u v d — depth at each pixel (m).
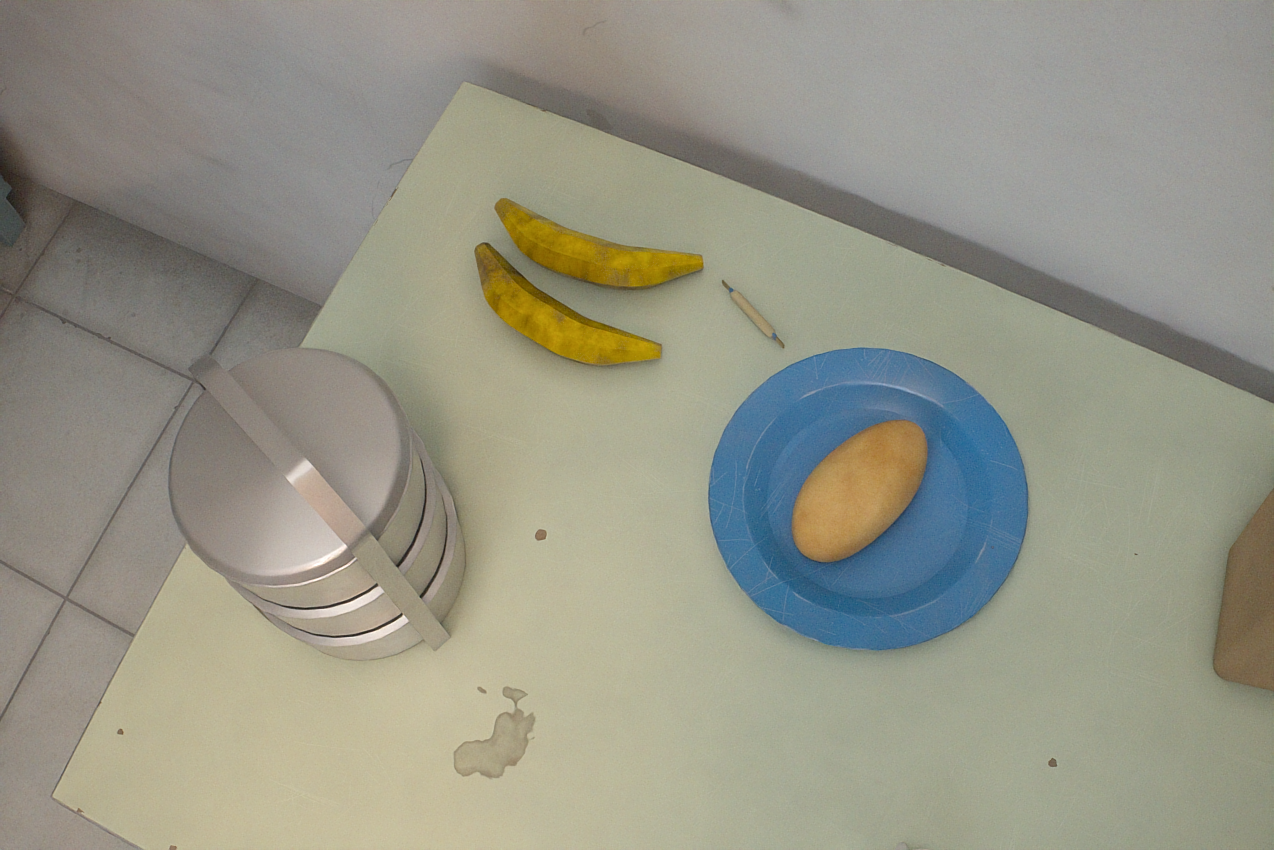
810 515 0.954
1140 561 0.987
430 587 0.916
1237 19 0.744
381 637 0.908
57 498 1.801
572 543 0.992
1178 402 1.022
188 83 1.416
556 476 1.006
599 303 1.044
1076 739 0.952
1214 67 0.786
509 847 0.932
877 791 0.942
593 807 0.939
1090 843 0.932
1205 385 1.026
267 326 1.871
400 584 0.848
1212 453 1.011
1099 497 1.001
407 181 1.076
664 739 0.952
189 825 0.934
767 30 0.946
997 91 0.898
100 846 1.671
